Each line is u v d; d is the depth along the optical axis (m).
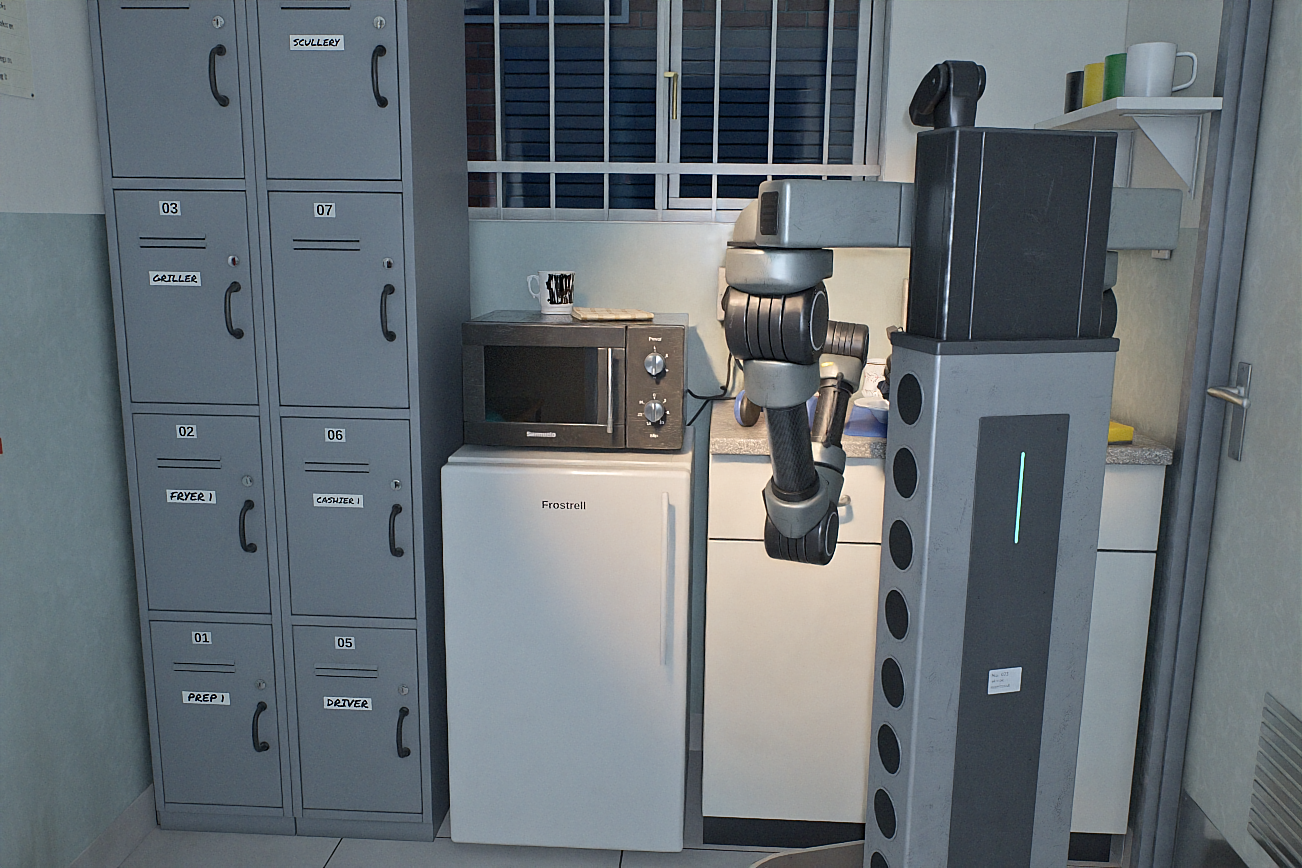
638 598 2.069
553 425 2.134
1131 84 1.901
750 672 2.127
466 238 2.433
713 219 2.470
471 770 2.160
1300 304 1.689
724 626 2.111
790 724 2.143
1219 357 1.907
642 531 2.042
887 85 2.351
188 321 2.074
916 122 1.471
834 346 1.773
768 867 1.757
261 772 2.252
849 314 2.452
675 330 2.083
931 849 1.373
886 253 2.420
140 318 2.078
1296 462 1.689
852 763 2.151
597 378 2.114
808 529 1.603
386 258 2.024
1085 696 2.095
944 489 1.276
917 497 1.297
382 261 2.026
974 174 1.225
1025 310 1.276
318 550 2.149
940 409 1.254
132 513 2.157
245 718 2.230
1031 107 2.342
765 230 1.315
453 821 2.185
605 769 2.142
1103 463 1.328
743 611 2.103
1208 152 1.886
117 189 2.049
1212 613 1.961
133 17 1.969
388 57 1.956
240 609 2.184
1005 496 1.298
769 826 2.260
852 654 2.107
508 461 2.097
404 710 2.199
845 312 2.451
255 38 1.964
